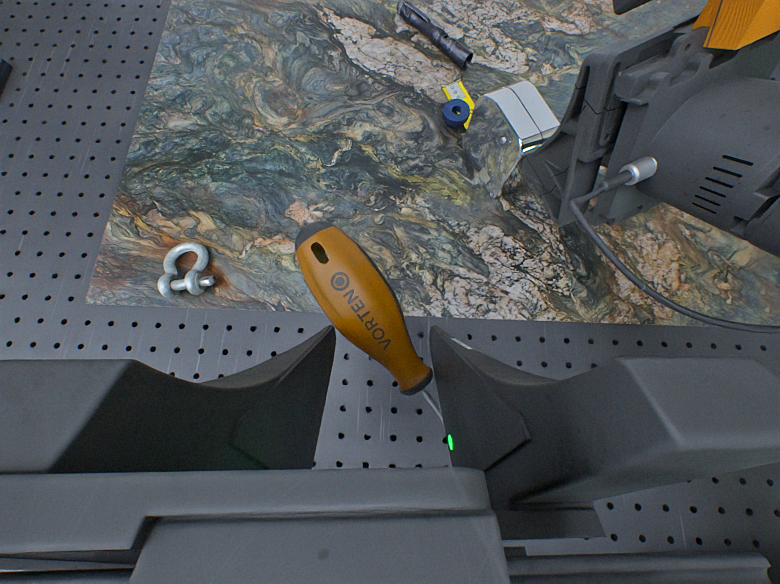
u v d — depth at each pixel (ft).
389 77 1.220
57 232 1.064
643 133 0.454
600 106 0.458
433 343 0.458
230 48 1.259
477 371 0.273
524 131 0.830
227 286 1.012
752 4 0.344
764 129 0.368
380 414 0.917
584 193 0.618
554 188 0.720
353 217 1.072
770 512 0.852
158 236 1.056
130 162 1.128
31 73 1.233
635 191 0.548
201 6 1.316
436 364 0.439
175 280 0.961
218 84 1.214
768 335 0.970
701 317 0.417
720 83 0.421
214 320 0.987
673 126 0.444
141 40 1.274
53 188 1.106
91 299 1.003
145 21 1.299
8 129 1.168
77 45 1.268
